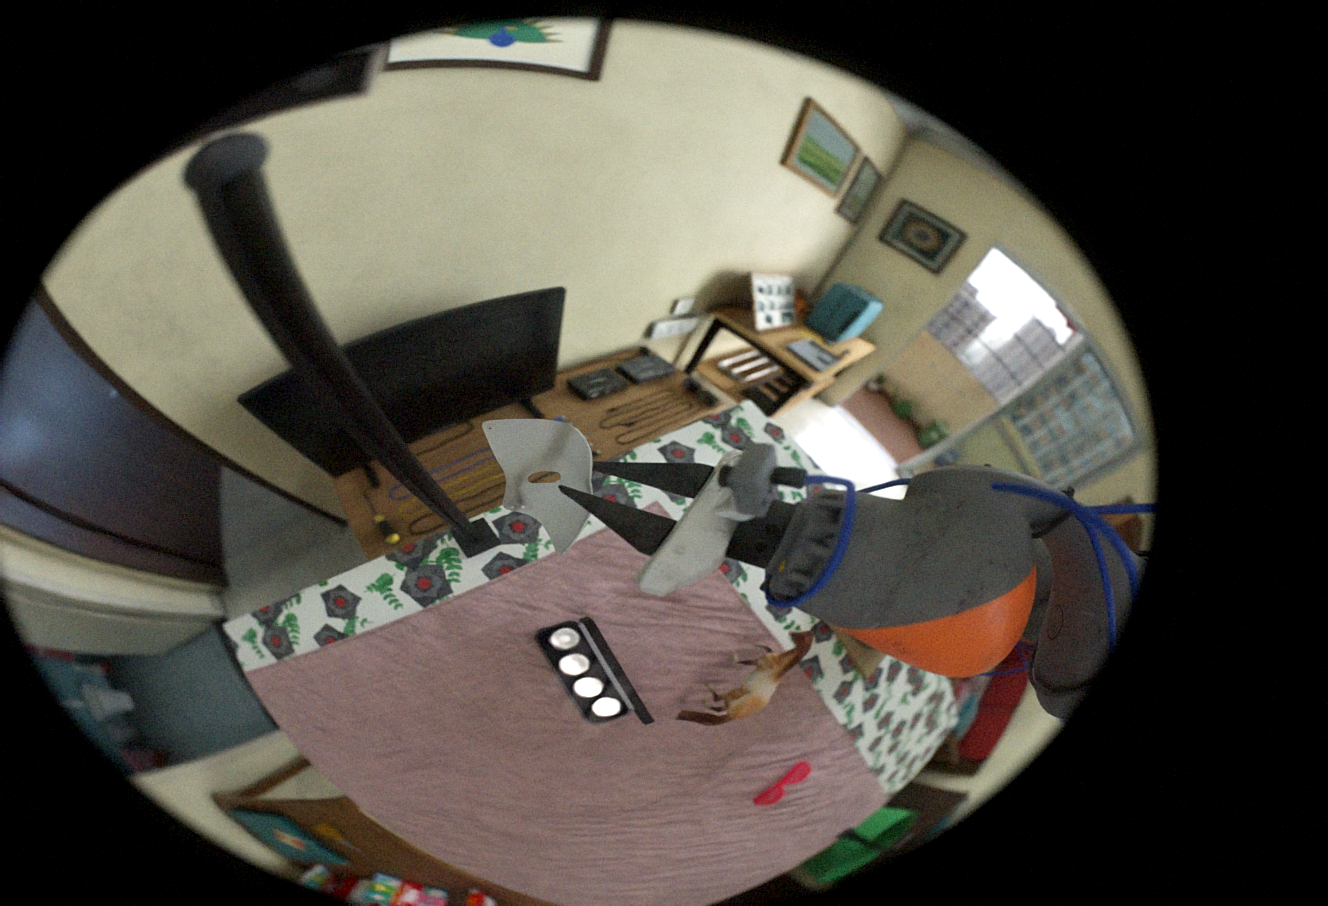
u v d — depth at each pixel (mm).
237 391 469
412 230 395
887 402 2278
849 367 1691
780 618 452
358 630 389
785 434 670
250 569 1079
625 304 949
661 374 1122
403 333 514
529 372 850
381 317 566
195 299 228
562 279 725
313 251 321
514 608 440
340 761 235
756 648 422
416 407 733
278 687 295
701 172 432
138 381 237
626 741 330
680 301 1032
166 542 697
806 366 1029
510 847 152
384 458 179
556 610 444
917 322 1025
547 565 479
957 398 1561
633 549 503
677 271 874
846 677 379
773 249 903
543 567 477
